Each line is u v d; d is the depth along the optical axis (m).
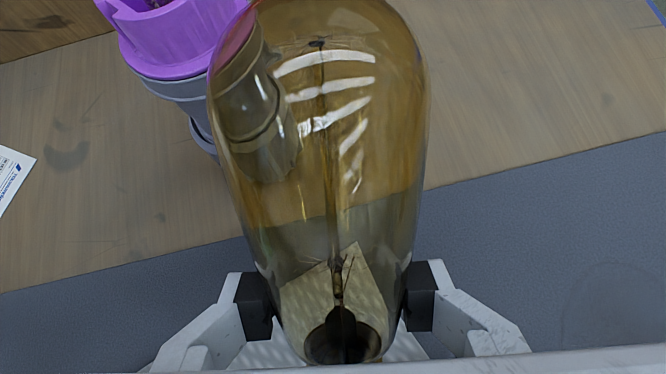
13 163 0.306
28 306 0.259
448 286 0.112
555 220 0.237
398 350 0.218
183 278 0.253
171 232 0.269
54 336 0.249
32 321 0.255
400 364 0.081
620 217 0.233
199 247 0.259
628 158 0.246
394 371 0.079
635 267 0.222
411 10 0.313
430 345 0.221
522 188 0.247
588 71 0.275
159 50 0.134
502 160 0.259
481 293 0.228
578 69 0.276
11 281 0.270
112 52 0.337
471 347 0.091
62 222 0.282
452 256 0.237
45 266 0.271
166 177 0.285
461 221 0.244
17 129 0.320
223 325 0.111
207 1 0.127
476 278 0.231
